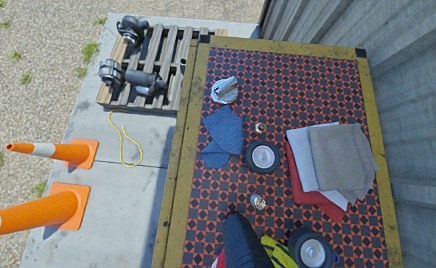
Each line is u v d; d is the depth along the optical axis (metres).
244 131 0.277
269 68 0.311
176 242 0.233
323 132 0.248
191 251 0.228
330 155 0.239
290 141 0.256
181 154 0.267
